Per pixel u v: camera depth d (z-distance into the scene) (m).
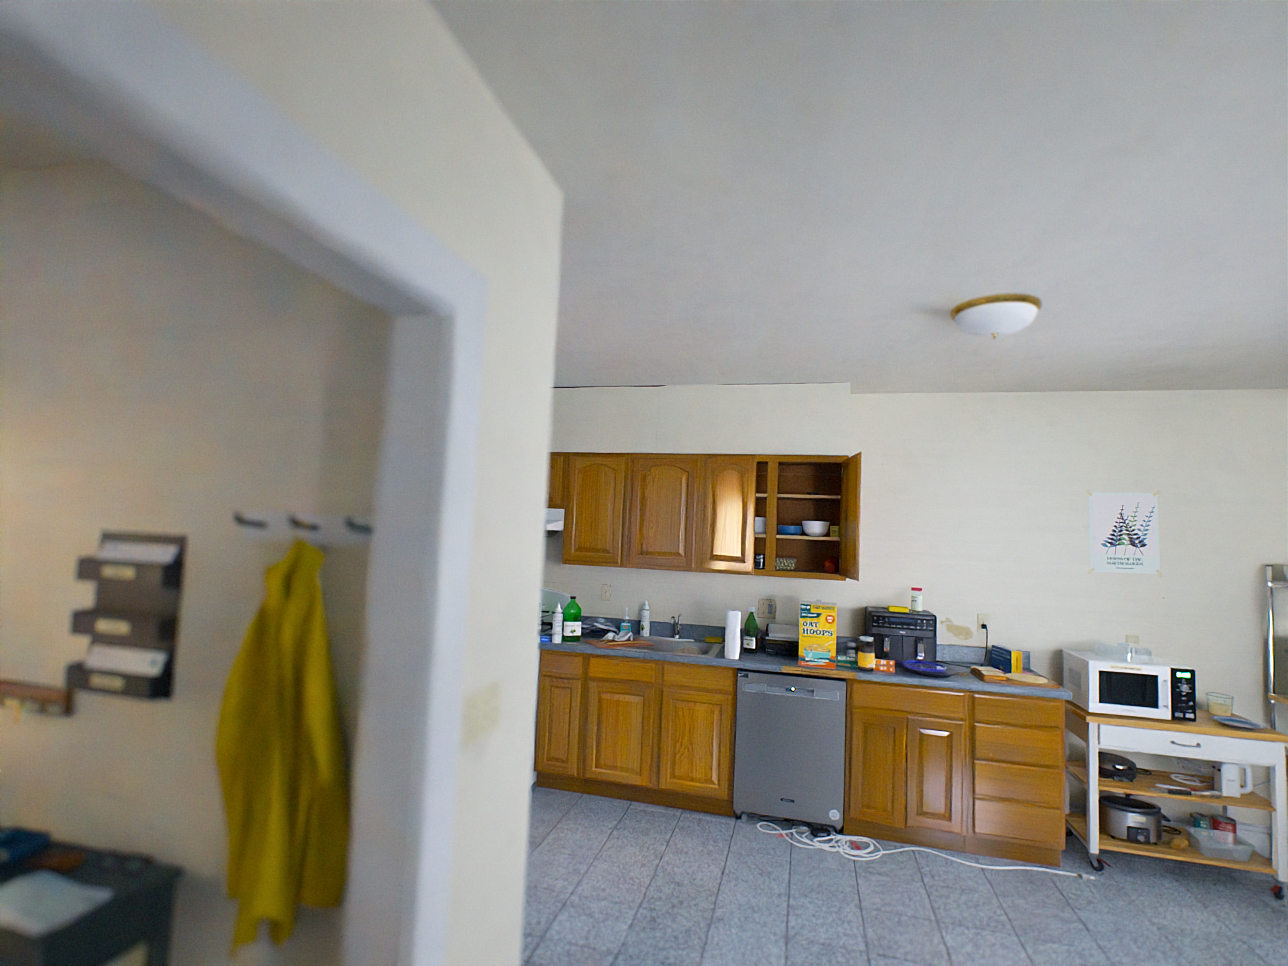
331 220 0.937
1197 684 3.594
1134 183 1.663
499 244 1.479
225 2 0.782
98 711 1.606
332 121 0.960
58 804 1.614
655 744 3.738
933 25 1.185
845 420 3.872
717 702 3.648
